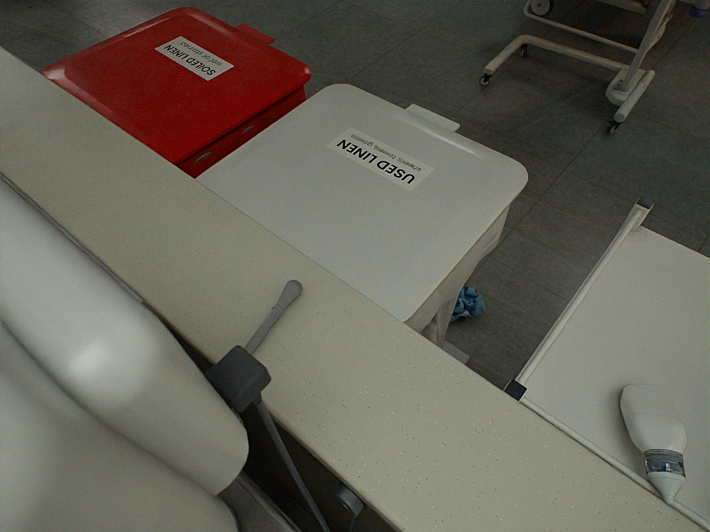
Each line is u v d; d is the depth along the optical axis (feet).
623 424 2.214
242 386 0.963
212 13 10.142
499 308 5.809
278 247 2.180
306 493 1.561
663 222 6.556
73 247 0.660
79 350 0.532
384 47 9.261
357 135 3.182
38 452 0.412
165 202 2.358
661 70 8.626
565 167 7.223
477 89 8.413
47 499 0.418
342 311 1.976
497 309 5.802
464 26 9.654
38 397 0.441
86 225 2.279
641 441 1.947
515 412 1.718
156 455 0.672
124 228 2.264
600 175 7.109
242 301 2.014
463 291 5.822
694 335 2.473
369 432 1.686
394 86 8.513
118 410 0.556
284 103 3.647
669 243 2.824
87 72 3.668
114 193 2.400
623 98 7.599
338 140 3.156
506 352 5.469
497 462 1.620
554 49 8.544
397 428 1.692
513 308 5.806
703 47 9.022
